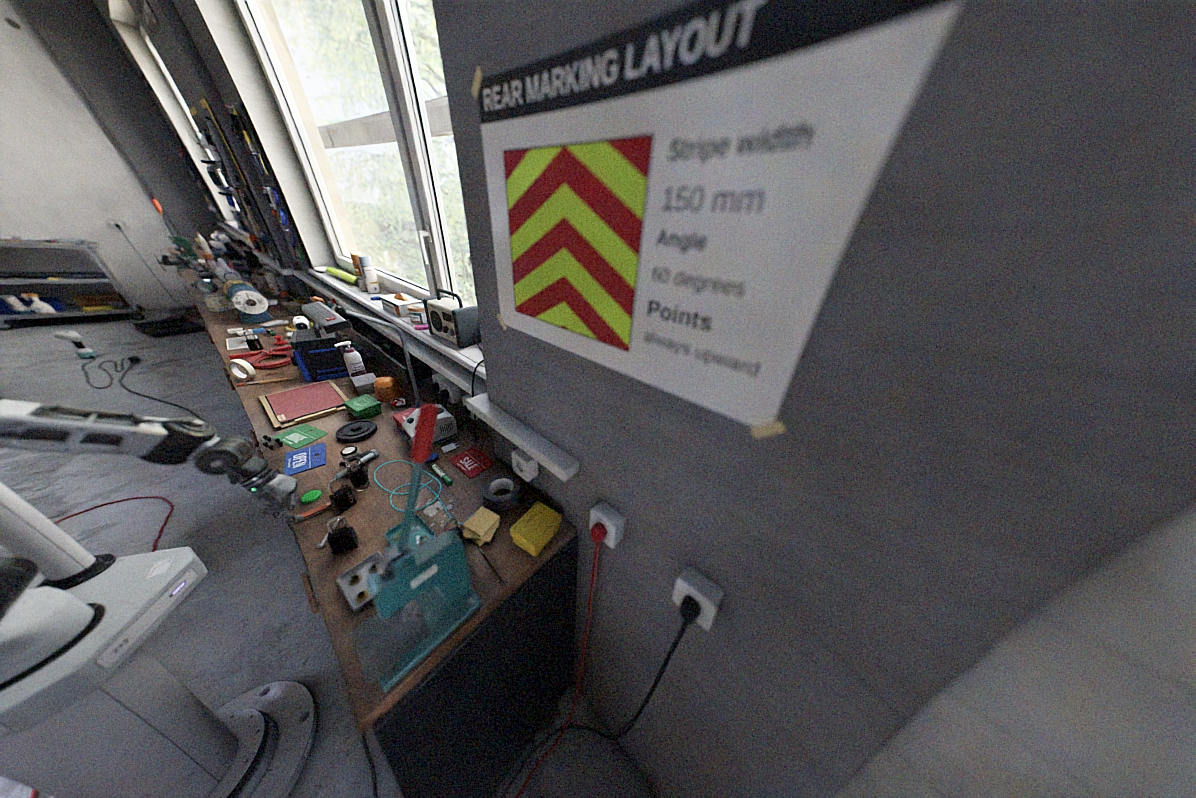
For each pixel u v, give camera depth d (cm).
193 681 151.9
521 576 89.8
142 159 492.9
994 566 40.4
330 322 111.4
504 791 124.2
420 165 133.4
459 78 73.3
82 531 213.6
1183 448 31.2
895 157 34.7
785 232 42.0
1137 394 31.3
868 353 40.6
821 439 47.1
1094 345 31.6
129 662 94.4
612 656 114.6
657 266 55.2
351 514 105.8
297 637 162.4
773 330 46.4
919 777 62.0
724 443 57.6
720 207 46.0
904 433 41.0
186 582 98.2
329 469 122.5
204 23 204.6
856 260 38.7
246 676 151.9
